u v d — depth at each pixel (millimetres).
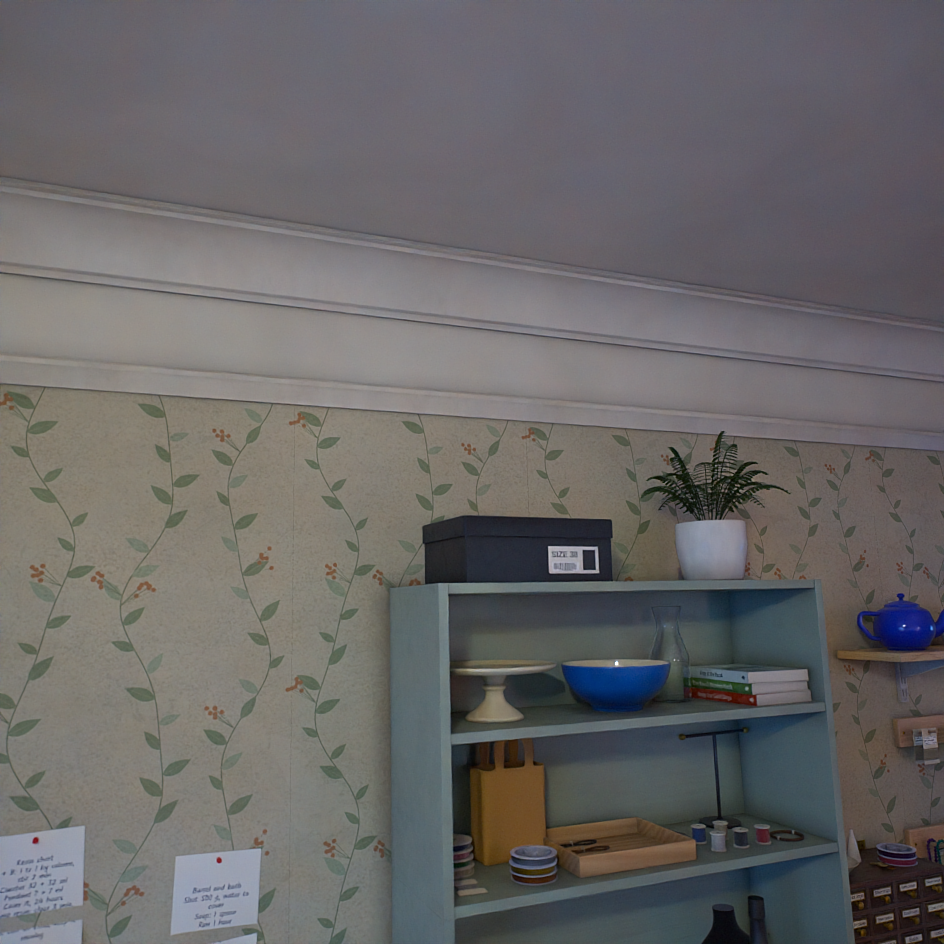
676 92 1235
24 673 1433
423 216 1605
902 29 1112
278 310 1708
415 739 1505
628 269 1883
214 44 1108
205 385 1613
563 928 1708
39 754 1423
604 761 1804
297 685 1605
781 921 1803
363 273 1749
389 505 1734
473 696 1712
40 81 1177
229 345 1658
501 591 1476
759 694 1686
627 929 1763
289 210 1569
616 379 2005
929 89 1244
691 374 2095
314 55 1134
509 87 1214
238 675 1567
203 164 1402
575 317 1958
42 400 1511
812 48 1145
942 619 2090
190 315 1638
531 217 1620
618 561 1926
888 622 2055
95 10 1042
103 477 1530
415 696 1515
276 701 1586
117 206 1509
